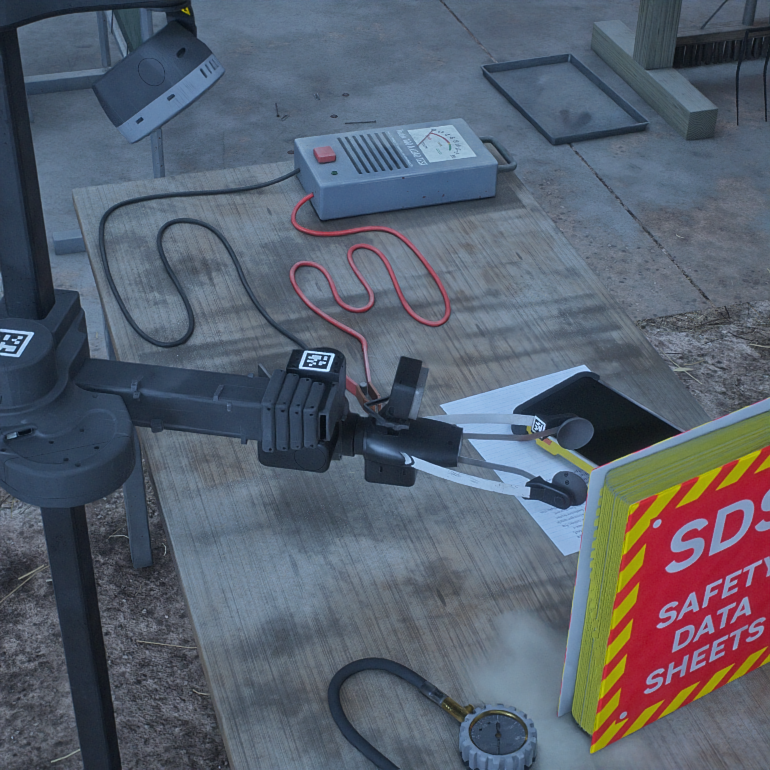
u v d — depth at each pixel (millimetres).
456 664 1437
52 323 1373
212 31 4597
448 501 1636
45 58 4407
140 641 2477
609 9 4804
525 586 1528
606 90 4263
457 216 2157
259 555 1559
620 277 3452
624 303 3361
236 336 1893
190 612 1491
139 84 1279
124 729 2324
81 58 4412
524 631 1473
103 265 2020
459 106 4189
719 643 1366
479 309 1955
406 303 1951
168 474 1665
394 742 1357
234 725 1370
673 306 3354
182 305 1950
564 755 1346
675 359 3186
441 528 1599
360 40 4560
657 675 1334
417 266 2041
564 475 1408
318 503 1629
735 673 1417
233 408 1349
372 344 1884
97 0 1224
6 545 2666
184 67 1262
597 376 1770
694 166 3916
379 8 4775
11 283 1357
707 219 3684
